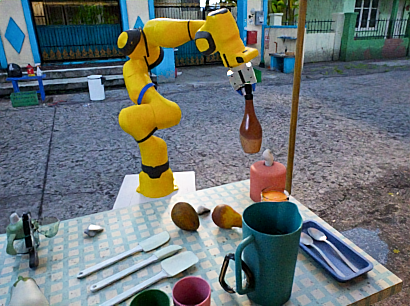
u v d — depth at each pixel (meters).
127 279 0.755
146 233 0.920
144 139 1.251
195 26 1.240
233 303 0.684
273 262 0.621
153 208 1.044
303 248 0.813
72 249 0.861
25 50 7.456
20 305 0.594
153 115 1.236
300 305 0.675
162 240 0.874
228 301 0.689
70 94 6.407
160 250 0.830
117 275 0.756
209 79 7.759
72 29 7.844
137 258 0.822
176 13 13.924
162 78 7.299
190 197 1.105
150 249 0.843
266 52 9.685
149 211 1.027
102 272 0.778
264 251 0.615
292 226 0.705
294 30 8.321
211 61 9.743
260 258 0.626
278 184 1.022
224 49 1.054
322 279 0.742
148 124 1.234
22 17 7.225
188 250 0.847
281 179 1.022
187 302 0.649
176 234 0.912
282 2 10.729
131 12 8.066
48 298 0.707
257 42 9.706
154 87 1.379
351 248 0.804
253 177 1.043
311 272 0.763
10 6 7.074
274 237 0.596
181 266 0.771
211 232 0.918
